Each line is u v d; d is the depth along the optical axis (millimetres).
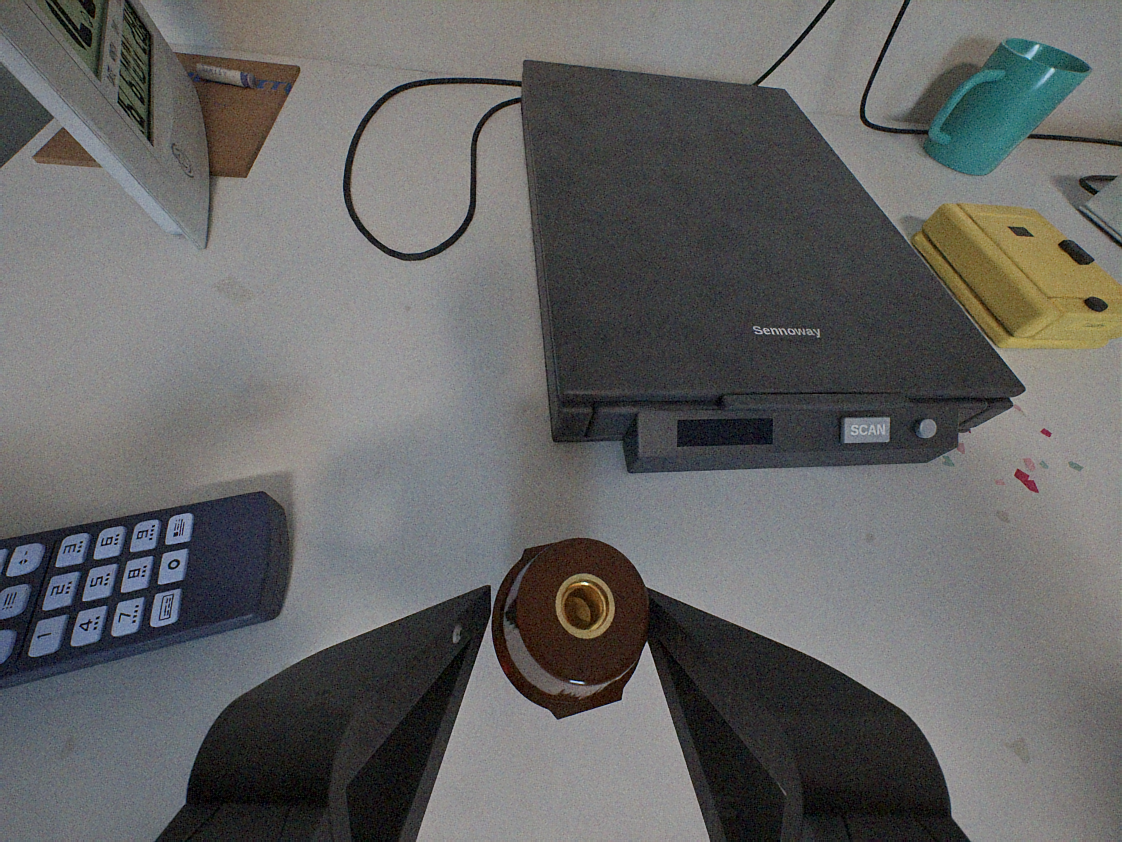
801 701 65
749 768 88
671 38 428
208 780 57
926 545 219
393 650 83
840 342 229
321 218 294
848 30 436
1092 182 488
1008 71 399
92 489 184
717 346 216
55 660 136
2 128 338
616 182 285
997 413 238
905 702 179
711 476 225
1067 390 296
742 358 213
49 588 145
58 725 144
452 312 263
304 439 207
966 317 254
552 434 219
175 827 54
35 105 362
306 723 60
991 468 251
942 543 221
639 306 224
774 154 335
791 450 212
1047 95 395
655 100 360
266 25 393
